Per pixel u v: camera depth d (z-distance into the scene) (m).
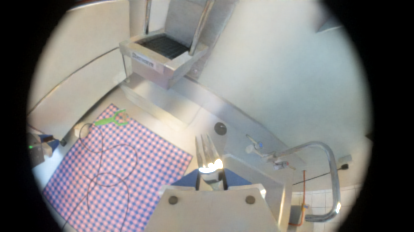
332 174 0.155
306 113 0.286
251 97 0.355
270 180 0.459
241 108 0.413
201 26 0.147
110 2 0.131
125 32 0.242
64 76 0.144
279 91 0.288
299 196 0.832
